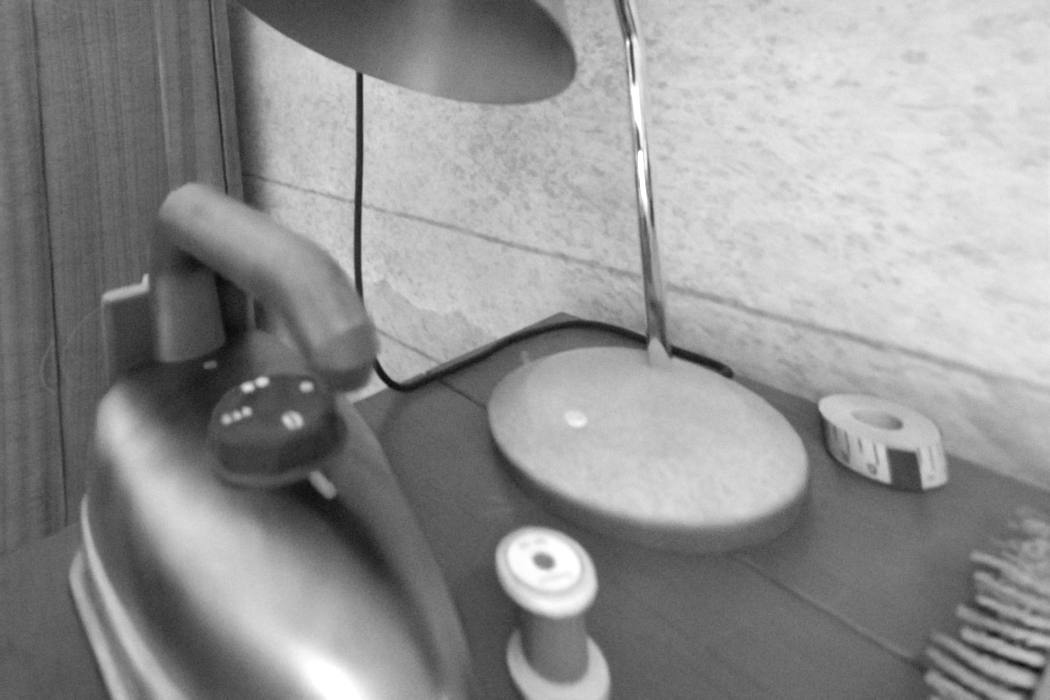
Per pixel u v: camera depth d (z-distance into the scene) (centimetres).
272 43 92.0
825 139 34.5
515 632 22.5
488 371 40.6
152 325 29.0
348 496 18.6
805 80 35.2
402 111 66.6
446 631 15.9
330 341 17.2
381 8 34.7
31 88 76.6
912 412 30.1
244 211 23.4
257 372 26.2
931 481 27.6
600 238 46.8
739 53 38.0
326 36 34.9
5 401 71.4
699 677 20.8
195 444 21.9
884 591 23.2
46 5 79.1
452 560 26.2
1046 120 27.7
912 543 25.1
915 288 31.6
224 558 18.2
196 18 87.9
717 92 39.2
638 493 26.5
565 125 49.1
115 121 81.5
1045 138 27.8
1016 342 28.8
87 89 80.3
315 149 82.6
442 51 33.2
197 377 26.3
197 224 24.4
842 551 25.0
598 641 22.3
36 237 74.9
